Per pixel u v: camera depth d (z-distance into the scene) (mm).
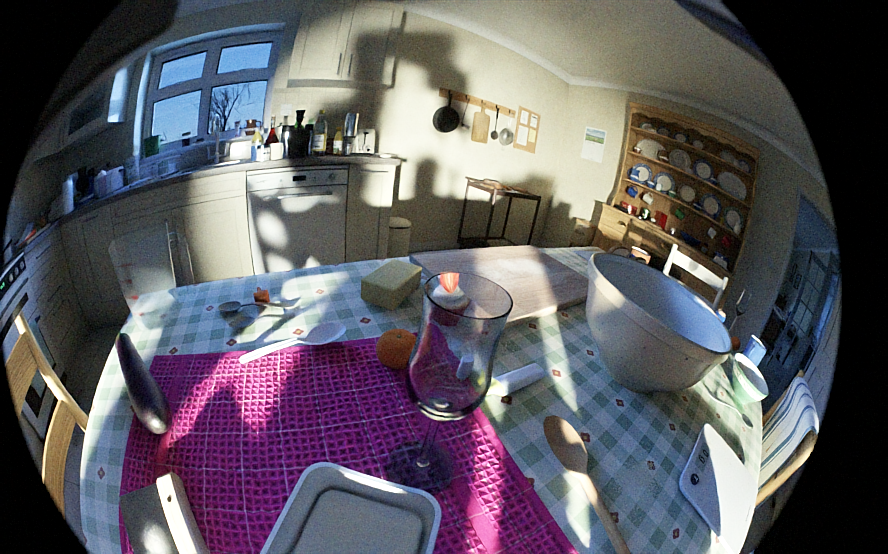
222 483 157
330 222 1608
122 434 138
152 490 106
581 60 1720
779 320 1394
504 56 1953
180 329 311
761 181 737
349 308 429
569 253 852
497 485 205
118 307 1038
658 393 310
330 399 273
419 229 2618
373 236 1814
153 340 274
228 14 796
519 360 369
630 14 606
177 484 122
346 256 1786
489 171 2625
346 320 402
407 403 284
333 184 1493
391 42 1324
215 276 1404
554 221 3257
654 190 1800
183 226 1153
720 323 251
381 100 1822
